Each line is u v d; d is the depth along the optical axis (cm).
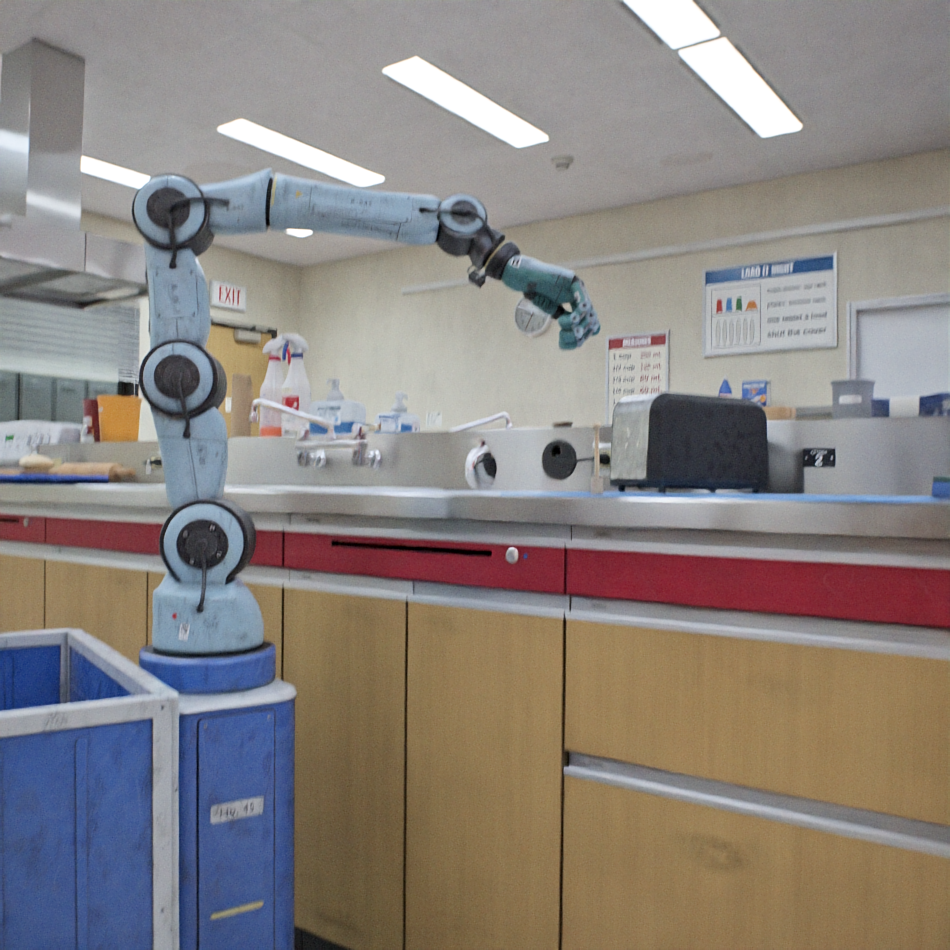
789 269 517.8
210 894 121.5
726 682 117.4
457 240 137.2
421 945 147.0
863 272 494.6
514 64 385.0
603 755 127.8
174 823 104.8
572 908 130.4
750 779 115.3
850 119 436.1
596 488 135.9
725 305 540.2
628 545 126.0
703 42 362.1
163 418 130.4
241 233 136.0
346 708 157.5
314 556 162.6
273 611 168.9
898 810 104.7
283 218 134.0
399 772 150.2
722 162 500.0
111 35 359.6
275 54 377.0
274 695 127.5
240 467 269.1
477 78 399.1
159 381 128.2
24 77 363.2
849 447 167.2
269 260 732.3
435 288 670.3
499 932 137.9
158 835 102.6
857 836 107.4
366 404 712.9
